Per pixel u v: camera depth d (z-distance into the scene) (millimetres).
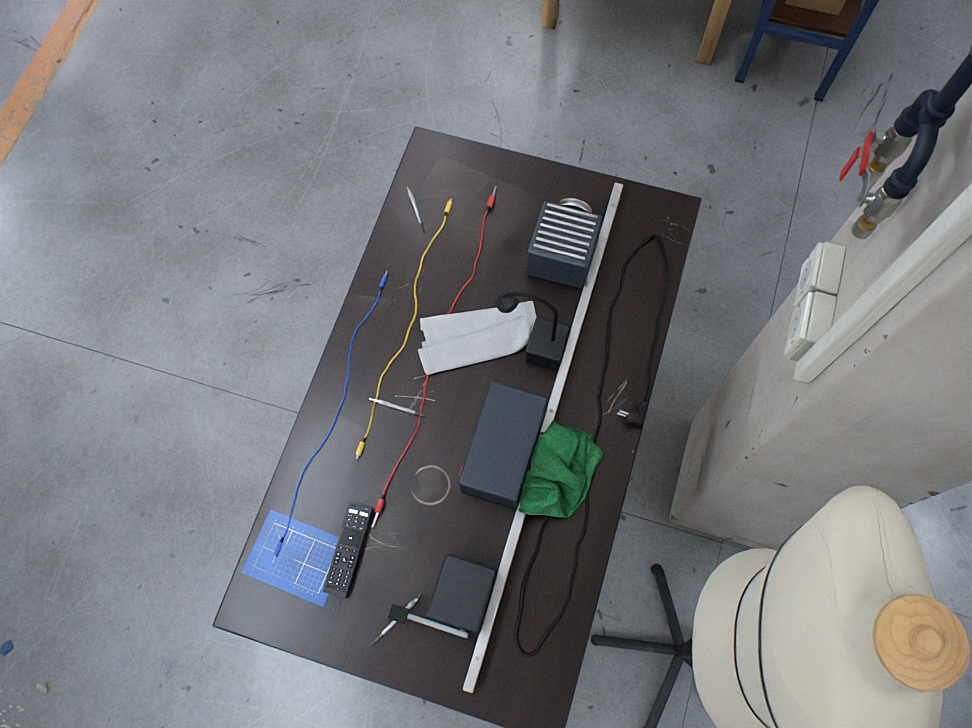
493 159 1925
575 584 1587
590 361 1744
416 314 1793
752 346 1913
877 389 1188
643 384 1723
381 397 1730
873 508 1112
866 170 1003
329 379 1747
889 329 1035
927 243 907
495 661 1543
